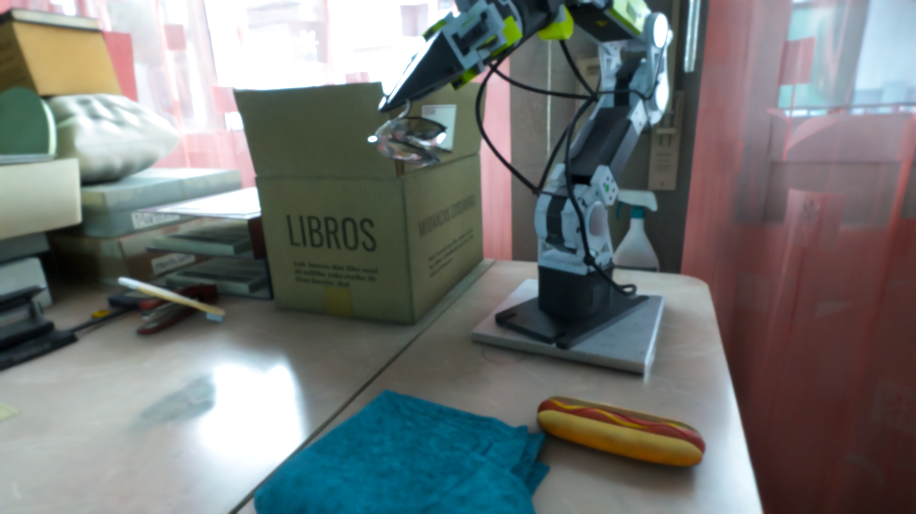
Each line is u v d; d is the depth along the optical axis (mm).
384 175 670
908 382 931
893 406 959
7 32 916
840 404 890
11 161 755
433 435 431
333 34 1126
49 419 536
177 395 570
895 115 942
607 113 695
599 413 455
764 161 1039
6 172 751
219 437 492
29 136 899
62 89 974
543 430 483
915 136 765
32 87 936
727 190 938
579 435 446
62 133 909
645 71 683
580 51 1092
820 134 990
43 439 502
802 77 822
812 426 910
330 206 718
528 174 1217
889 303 921
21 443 497
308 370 614
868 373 963
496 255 1113
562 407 467
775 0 955
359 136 656
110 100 1008
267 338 708
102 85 1047
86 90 1016
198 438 492
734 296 991
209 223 1114
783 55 849
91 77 1028
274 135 704
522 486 376
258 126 706
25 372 641
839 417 898
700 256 967
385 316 740
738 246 963
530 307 711
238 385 587
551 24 540
